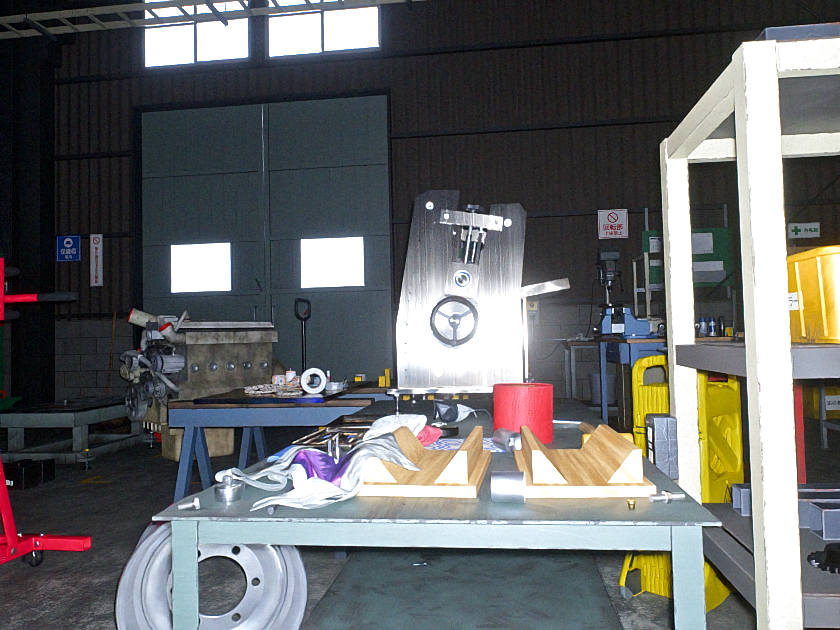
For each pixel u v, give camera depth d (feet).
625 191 23.956
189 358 16.560
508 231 7.603
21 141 26.024
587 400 22.992
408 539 3.255
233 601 7.486
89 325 25.983
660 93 23.924
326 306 25.514
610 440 4.063
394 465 3.881
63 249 26.277
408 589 6.091
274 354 25.707
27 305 25.736
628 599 7.266
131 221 26.256
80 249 26.467
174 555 3.390
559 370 23.639
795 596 3.010
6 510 8.419
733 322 22.258
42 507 12.081
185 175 26.333
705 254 23.136
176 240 26.275
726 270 23.028
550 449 5.014
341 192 25.580
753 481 3.157
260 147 25.969
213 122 26.370
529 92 24.423
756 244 3.086
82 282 26.415
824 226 23.056
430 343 7.670
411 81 25.043
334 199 25.627
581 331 23.591
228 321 17.302
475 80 24.783
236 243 26.065
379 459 3.740
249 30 25.793
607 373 22.404
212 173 26.185
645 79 23.998
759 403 3.062
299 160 25.861
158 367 15.197
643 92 23.922
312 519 3.236
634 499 3.444
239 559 5.908
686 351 4.309
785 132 4.555
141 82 26.401
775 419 3.048
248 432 12.002
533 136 24.398
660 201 23.703
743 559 3.522
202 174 26.245
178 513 3.387
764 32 3.474
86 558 9.119
